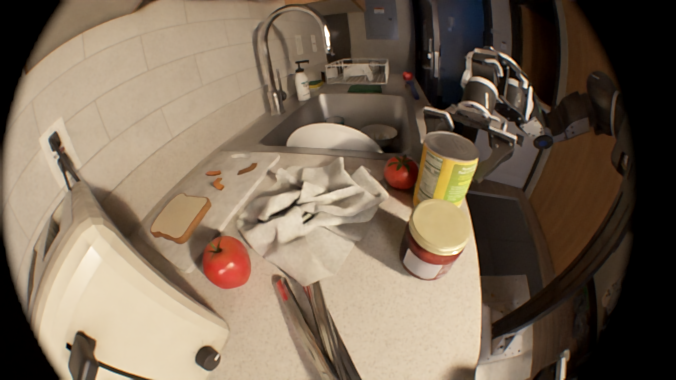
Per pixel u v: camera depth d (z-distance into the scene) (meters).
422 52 1.571
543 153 0.977
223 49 0.478
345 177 0.308
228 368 0.136
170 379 0.073
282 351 0.154
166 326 0.087
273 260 0.226
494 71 0.189
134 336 0.060
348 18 1.728
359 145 0.418
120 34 0.172
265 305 0.195
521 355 0.234
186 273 0.231
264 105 0.724
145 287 0.078
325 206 0.263
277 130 0.594
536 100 0.190
